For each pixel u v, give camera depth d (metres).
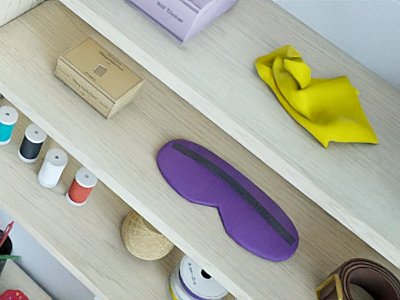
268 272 0.868
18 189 1.103
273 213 0.913
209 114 0.743
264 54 0.802
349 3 0.808
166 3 0.767
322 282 0.876
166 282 1.059
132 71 0.971
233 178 0.933
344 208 0.689
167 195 0.905
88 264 1.050
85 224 1.091
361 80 0.812
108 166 0.912
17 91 0.955
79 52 0.970
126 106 0.984
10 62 0.985
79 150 0.919
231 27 0.818
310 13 0.844
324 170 0.713
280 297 0.849
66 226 1.081
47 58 1.006
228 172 0.938
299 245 0.903
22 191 1.102
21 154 1.134
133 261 1.070
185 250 0.877
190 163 0.933
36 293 1.507
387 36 0.797
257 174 0.961
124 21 0.783
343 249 0.915
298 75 0.746
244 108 0.741
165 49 0.770
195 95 0.743
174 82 0.753
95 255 1.062
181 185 0.909
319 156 0.723
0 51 0.994
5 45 1.003
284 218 0.914
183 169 0.924
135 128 0.962
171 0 0.761
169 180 0.912
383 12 0.788
